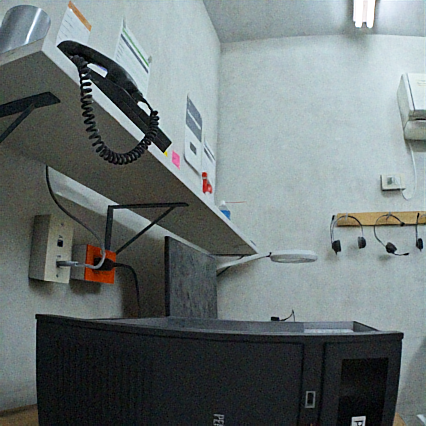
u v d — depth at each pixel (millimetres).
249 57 2007
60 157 585
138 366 334
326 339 297
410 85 1524
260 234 1764
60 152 564
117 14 907
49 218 616
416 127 1548
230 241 1331
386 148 1694
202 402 311
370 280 1582
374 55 1817
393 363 276
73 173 664
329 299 1612
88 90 364
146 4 1084
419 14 1584
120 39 932
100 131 491
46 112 434
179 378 321
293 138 1830
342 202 1696
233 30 1955
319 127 1808
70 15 703
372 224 1621
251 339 314
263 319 1669
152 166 621
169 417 314
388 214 1574
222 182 1874
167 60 1271
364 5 1572
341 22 1794
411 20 1651
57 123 465
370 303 1558
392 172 1661
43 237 612
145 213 957
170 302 848
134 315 998
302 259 1298
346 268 1624
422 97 1496
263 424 292
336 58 1870
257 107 1920
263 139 1870
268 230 1758
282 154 1826
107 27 862
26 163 609
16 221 583
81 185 779
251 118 1914
